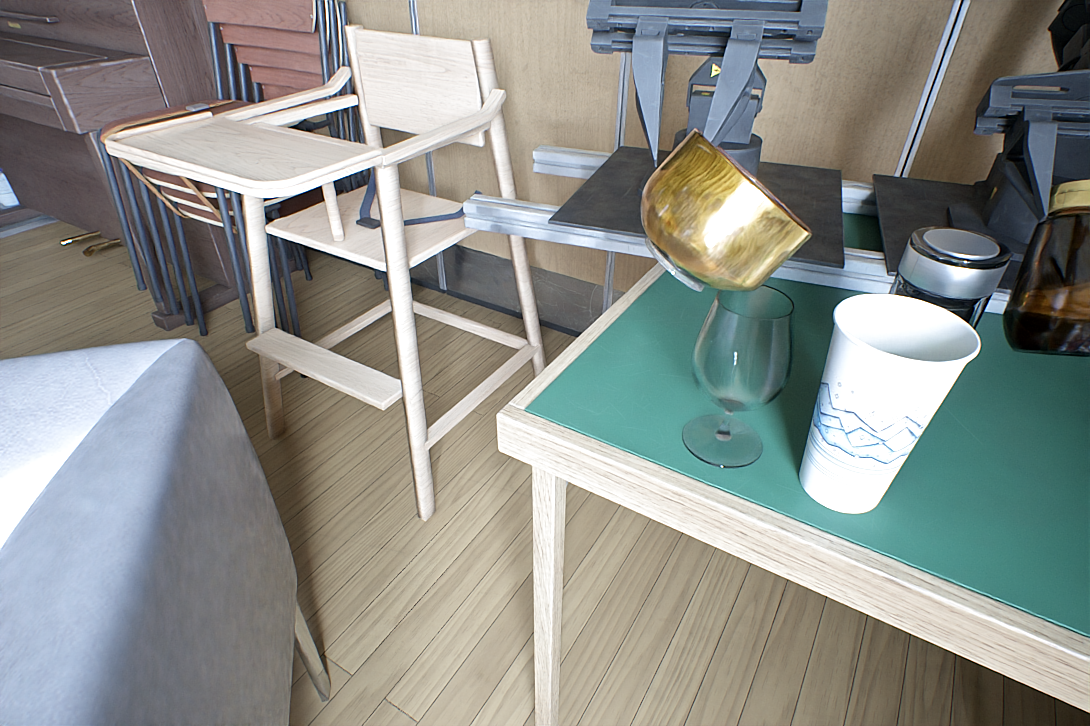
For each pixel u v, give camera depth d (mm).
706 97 846
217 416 639
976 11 1071
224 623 555
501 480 1459
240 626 595
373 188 1434
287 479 1455
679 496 509
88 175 2225
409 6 1648
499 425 587
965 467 529
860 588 458
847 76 1218
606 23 412
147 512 458
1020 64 1077
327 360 1305
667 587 1228
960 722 1024
